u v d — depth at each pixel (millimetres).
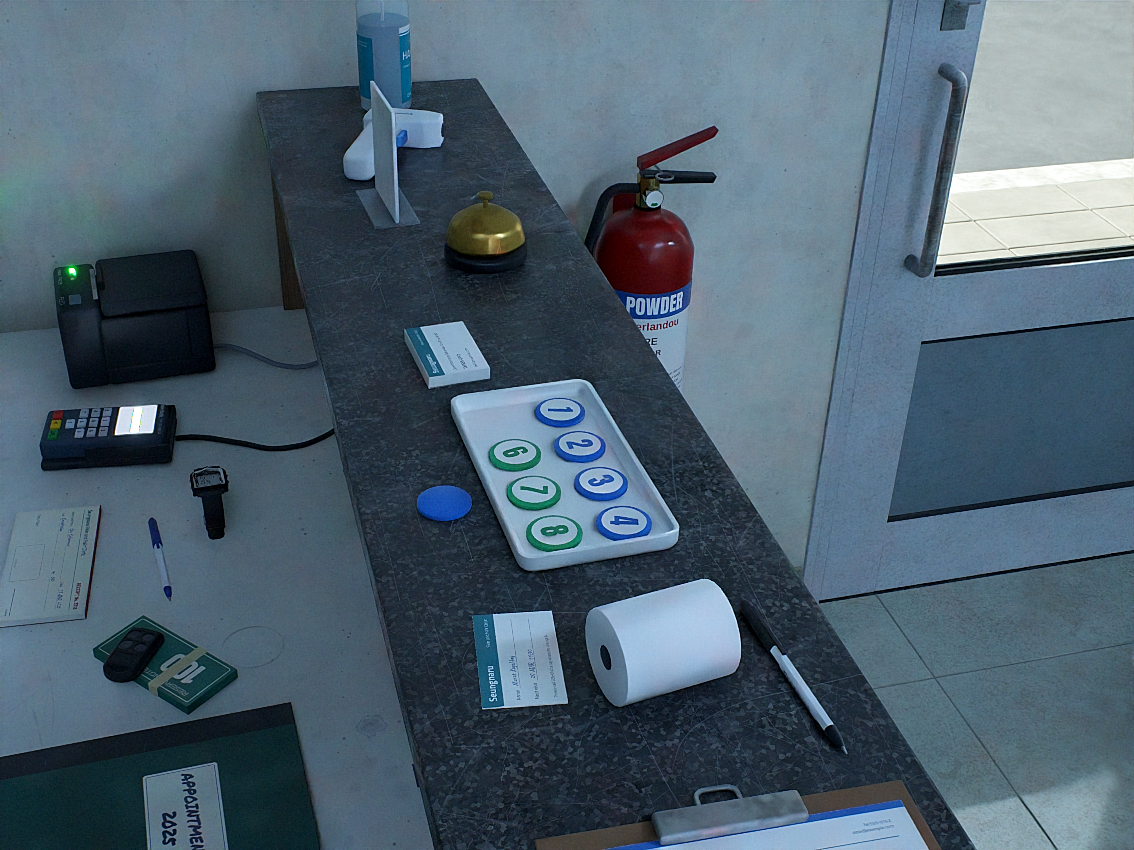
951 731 2379
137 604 1446
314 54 1850
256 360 1875
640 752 854
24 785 1211
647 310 1998
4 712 1311
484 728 867
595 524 1043
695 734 868
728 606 879
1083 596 2695
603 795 824
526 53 1926
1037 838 2187
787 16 1998
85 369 1776
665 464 1120
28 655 1377
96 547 1524
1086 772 2307
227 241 1958
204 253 1958
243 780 1222
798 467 2460
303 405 1782
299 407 1777
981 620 2626
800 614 967
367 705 1330
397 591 977
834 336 2326
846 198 2188
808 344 2321
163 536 1544
